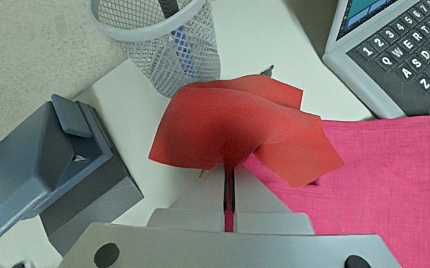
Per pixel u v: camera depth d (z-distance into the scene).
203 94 0.116
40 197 0.090
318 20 0.190
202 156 0.126
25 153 0.105
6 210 0.087
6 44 0.118
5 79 0.136
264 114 0.109
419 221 0.121
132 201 0.159
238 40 0.193
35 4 0.113
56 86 0.175
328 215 0.128
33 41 0.130
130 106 0.186
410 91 0.143
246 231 0.058
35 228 0.163
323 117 0.162
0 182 0.099
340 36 0.149
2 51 0.119
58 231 0.152
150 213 0.156
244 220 0.063
